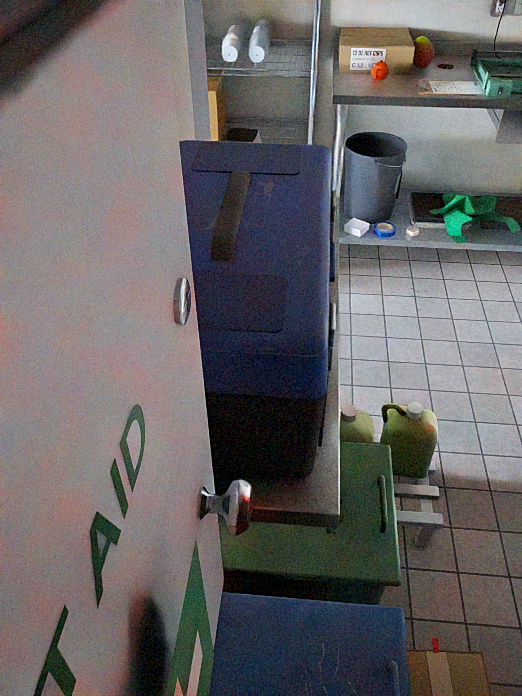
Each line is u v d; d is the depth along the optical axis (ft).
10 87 0.385
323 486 1.937
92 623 0.590
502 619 5.837
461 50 9.360
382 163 9.277
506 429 7.608
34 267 0.422
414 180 10.970
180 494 0.995
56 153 0.447
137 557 0.746
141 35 0.638
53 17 0.506
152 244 0.730
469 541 6.455
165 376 0.839
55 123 0.443
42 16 0.514
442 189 11.039
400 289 9.805
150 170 0.703
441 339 8.888
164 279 0.801
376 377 8.302
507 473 7.109
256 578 4.152
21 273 0.404
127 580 0.706
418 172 10.861
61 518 0.497
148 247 0.713
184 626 0.796
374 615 3.781
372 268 10.249
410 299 9.606
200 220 2.035
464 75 8.752
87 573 0.568
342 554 4.089
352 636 3.686
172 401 0.893
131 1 0.599
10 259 0.388
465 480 7.036
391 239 9.715
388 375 8.331
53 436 0.472
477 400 7.979
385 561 4.051
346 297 9.649
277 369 1.606
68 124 0.466
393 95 8.158
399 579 3.960
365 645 3.647
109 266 0.579
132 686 0.758
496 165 10.644
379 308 9.437
